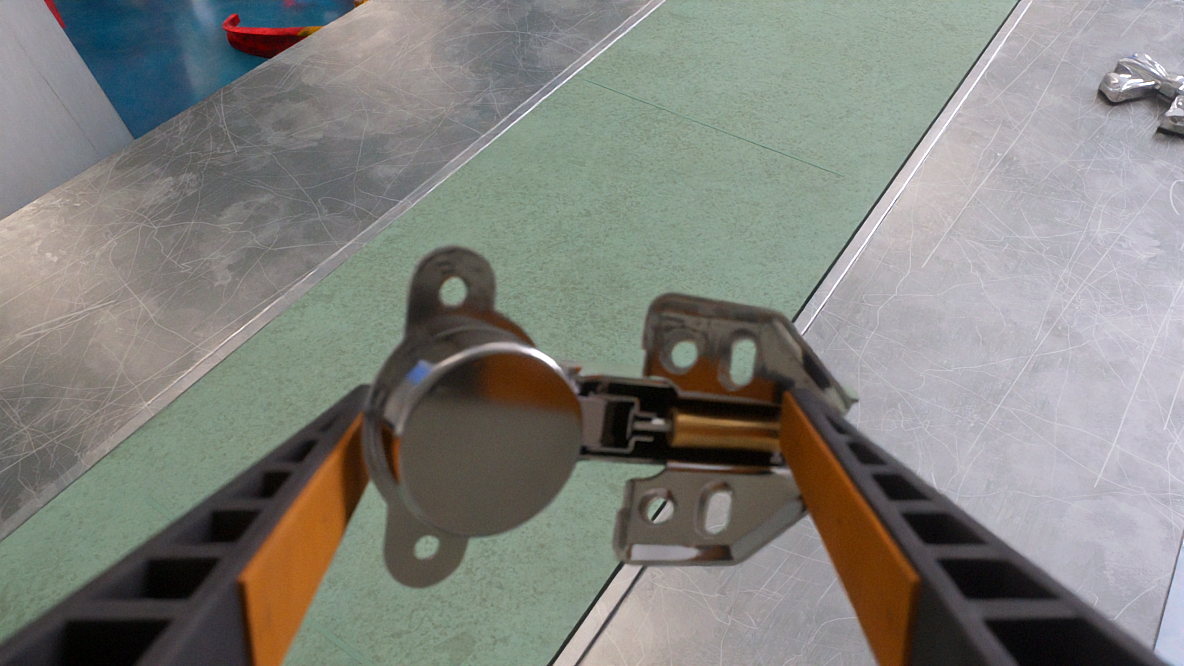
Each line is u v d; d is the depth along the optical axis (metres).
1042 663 0.097
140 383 0.572
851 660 0.451
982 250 0.651
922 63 0.813
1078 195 0.692
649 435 0.175
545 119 0.757
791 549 0.493
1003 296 0.620
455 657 0.451
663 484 0.174
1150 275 0.634
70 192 0.699
